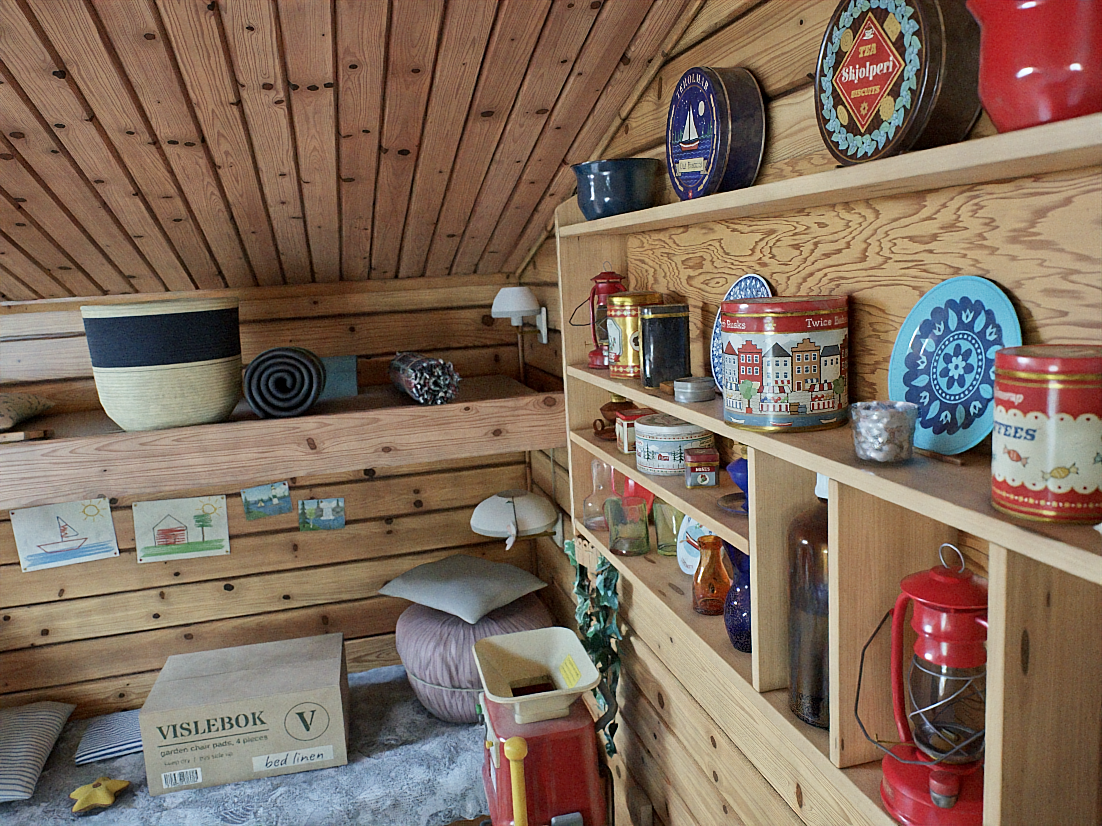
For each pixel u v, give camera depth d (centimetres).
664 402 133.7
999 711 69.4
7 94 146.5
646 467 147.6
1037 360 65.1
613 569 208.5
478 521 259.9
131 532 275.8
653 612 194.8
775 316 102.7
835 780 94.8
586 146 198.7
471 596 249.4
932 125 84.4
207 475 207.6
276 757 236.8
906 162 74.0
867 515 90.6
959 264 89.9
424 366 220.1
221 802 226.8
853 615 91.9
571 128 188.1
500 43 150.4
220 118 164.0
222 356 211.9
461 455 223.0
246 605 288.2
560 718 192.0
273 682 240.9
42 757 242.2
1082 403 63.9
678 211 121.6
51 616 273.1
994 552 68.3
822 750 97.9
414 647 254.8
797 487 108.7
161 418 206.3
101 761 249.6
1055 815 72.2
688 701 179.0
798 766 135.6
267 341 278.4
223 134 170.5
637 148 178.6
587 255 185.1
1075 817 72.8
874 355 105.4
